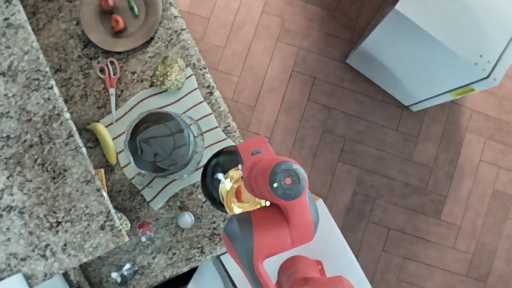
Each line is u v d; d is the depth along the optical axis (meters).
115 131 1.391
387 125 2.324
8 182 1.102
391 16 1.547
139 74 1.401
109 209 1.107
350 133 2.317
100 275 1.374
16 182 1.102
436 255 2.305
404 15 1.480
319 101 2.319
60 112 1.112
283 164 0.782
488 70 1.477
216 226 1.389
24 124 1.108
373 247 2.298
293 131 2.310
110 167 1.387
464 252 2.310
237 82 2.312
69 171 1.107
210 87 1.405
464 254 2.309
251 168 0.882
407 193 2.313
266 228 0.793
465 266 2.307
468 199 2.321
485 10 1.485
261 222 0.797
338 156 2.311
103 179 1.372
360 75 2.330
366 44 1.927
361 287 1.511
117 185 1.386
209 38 2.317
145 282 1.377
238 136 1.405
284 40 2.327
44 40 1.397
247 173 0.892
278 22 2.329
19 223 1.098
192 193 1.391
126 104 1.395
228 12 2.325
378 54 1.940
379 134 2.321
